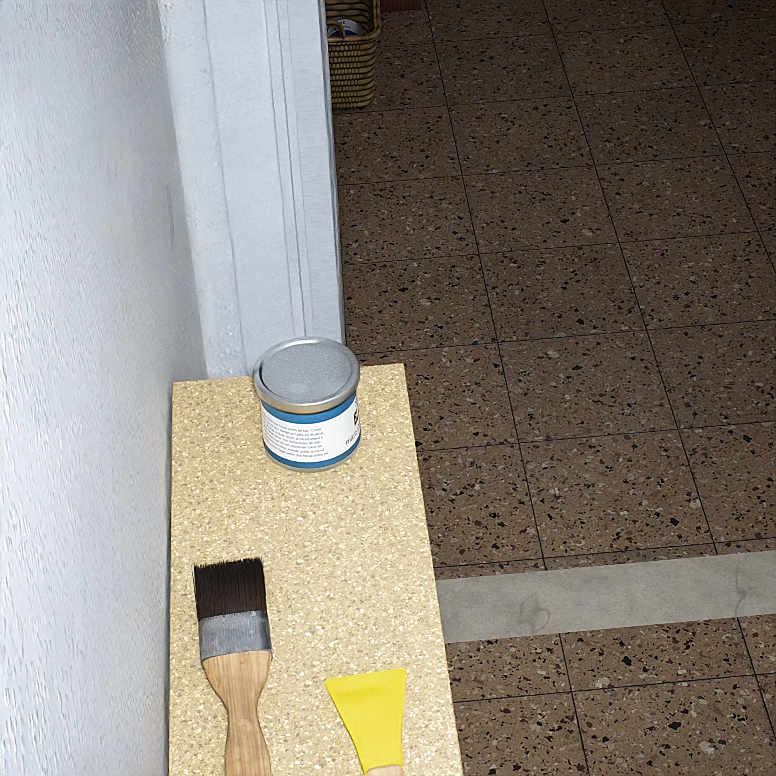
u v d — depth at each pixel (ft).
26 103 2.764
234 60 6.064
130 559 3.678
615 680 7.926
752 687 7.867
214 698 4.129
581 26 12.350
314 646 4.239
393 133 11.399
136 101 4.751
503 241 10.467
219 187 6.429
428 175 11.020
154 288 4.820
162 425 4.709
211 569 4.378
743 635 8.097
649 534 8.604
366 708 4.047
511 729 7.739
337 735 4.035
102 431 3.384
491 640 8.130
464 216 10.674
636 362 9.586
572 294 10.058
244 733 3.989
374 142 11.327
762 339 9.695
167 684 4.246
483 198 10.810
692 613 8.210
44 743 2.431
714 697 7.832
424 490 8.893
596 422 9.231
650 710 7.791
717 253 10.301
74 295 3.143
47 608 2.554
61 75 3.220
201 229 6.539
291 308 6.772
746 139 11.197
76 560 2.889
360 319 9.956
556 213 10.663
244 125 6.232
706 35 12.194
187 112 6.218
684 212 10.623
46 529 2.606
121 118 4.290
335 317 7.398
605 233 10.490
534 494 8.843
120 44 4.427
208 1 5.914
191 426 4.854
